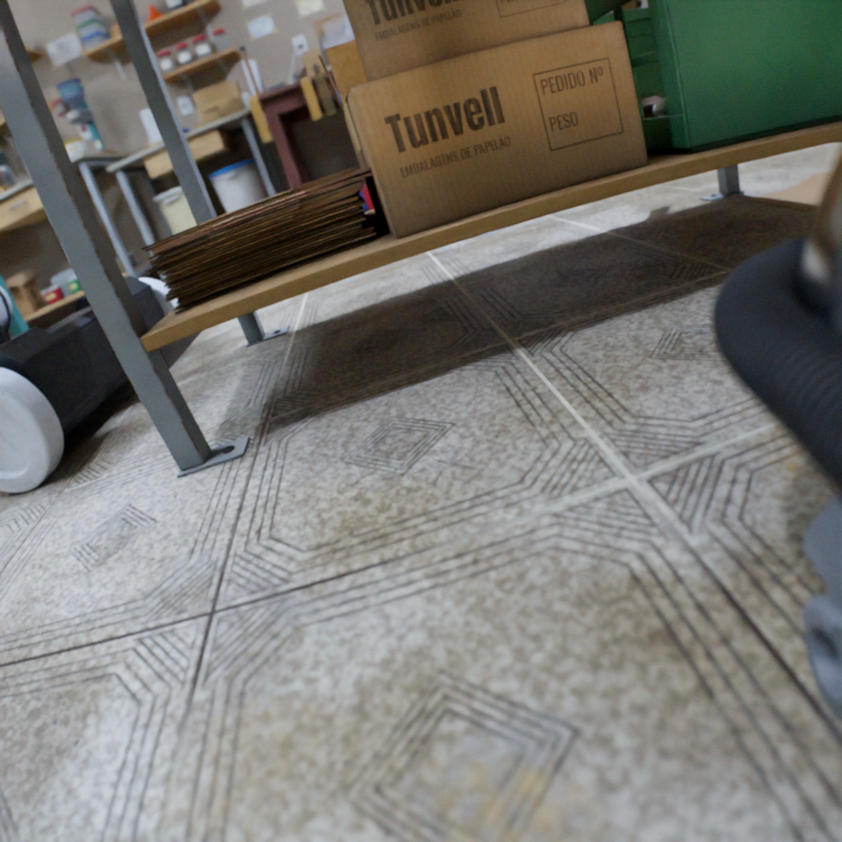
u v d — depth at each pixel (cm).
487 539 37.0
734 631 24.8
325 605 35.7
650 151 65.3
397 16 48.6
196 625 37.3
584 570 31.8
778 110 54.6
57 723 31.4
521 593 31.8
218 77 288.3
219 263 59.1
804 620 20.8
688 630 25.8
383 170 52.5
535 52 49.6
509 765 22.6
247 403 76.1
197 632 36.6
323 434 59.5
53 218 47.1
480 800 21.5
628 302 67.5
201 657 34.4
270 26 279.9
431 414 56.0
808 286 17.8
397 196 53.8
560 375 55.1
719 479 34.7
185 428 58.8
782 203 89.2
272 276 59.8
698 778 19.3
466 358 66.4
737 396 42.3
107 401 104.9
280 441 61.3
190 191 91.3
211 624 37.1
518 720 24.5
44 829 24.1
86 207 49.0
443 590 34.0
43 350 74.4
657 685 23.8
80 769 27.6
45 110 44.3
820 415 12.9
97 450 79.3
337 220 59.1
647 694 23.6
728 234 81.1
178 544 48.0
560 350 60.5
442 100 50.4
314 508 46.9
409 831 21.0
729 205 97.5
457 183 54.2
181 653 35.1
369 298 109.6
